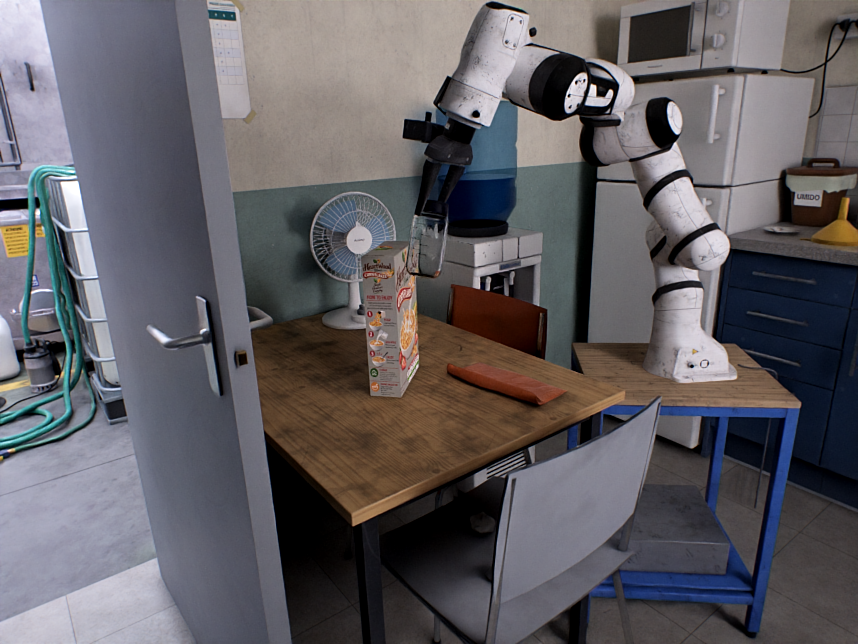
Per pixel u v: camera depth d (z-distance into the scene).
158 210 0.945
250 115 1.676
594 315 2.628
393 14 1.873
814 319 1.954
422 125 0.980
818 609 1.635
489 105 0.938
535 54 0.943
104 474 2.411
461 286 1.848
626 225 2.399
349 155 1.895
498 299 1.748
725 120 2.001
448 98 0.945
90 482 2.357
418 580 1.143
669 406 1.372
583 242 2.708
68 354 3.055
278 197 1.785
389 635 1.597
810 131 2.354
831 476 2.076
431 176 0.964
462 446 1.097
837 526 1.964
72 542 2.008
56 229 2.842
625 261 2.439
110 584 1.812
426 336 1.687
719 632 1.572
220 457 0.980
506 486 0.854
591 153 1.299
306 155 1.807
